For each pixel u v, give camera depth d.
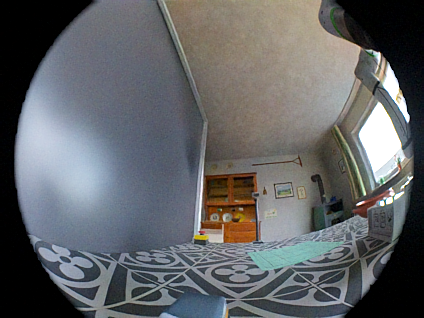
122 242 0.221
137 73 0.298
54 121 0.074
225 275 0.195
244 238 1.994
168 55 0.476
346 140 1.619
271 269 0.196
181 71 0.653
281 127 2.186
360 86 0.749
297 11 0.362
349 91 1.006
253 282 0.149
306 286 0.082
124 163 0.282
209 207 2.880
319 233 0.456
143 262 0.200
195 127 0.909
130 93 0.287
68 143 0.118
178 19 0.685
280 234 2.206
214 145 2.854
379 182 0.668
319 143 2.455
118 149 0.262
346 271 0.052
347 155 1.472
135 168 0.324
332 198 1.778
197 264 0.263
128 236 0.249
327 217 1.581
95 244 0.141
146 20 0.228
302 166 2.800
